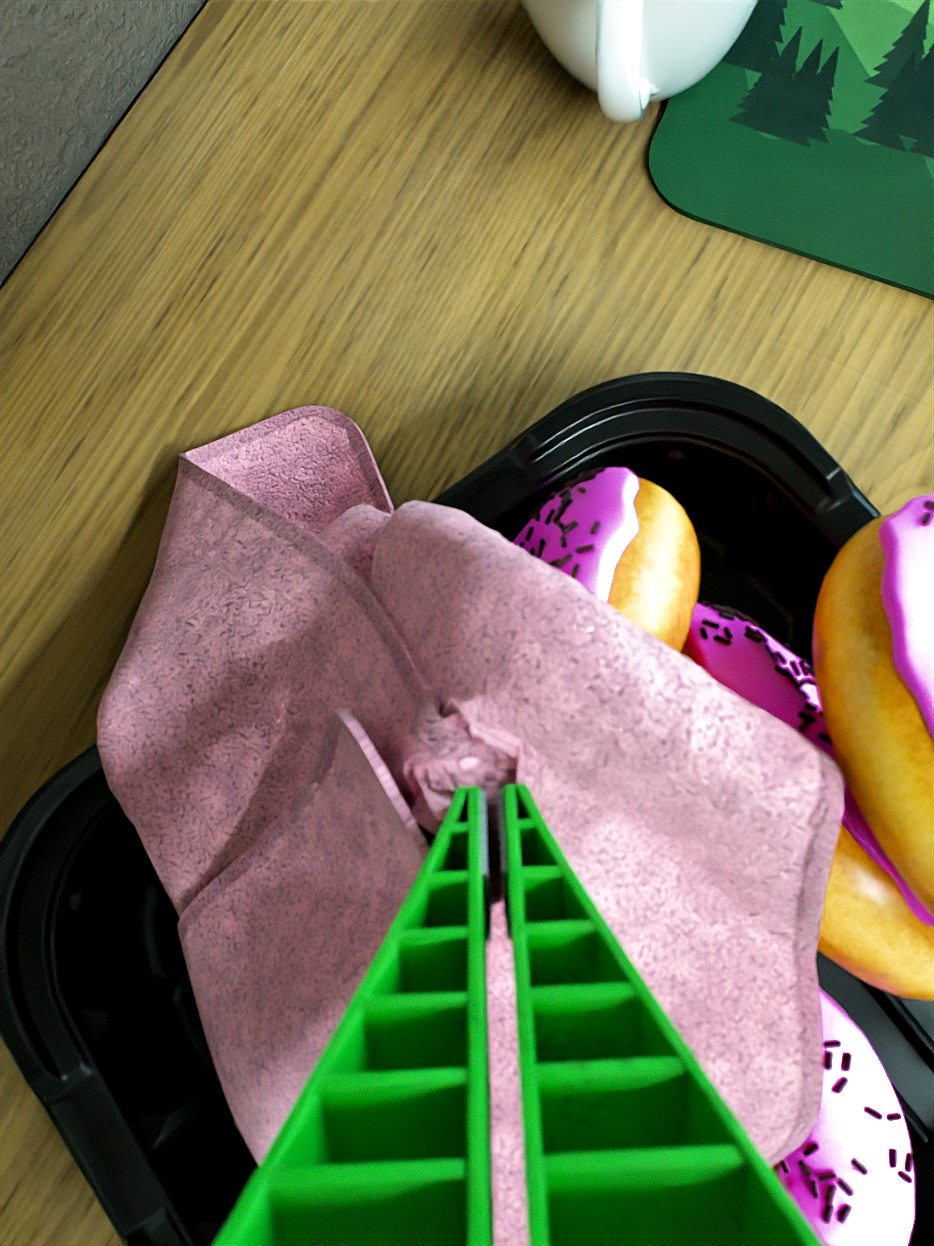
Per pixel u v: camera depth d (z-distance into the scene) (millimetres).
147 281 364
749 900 212
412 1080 137
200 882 275
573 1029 151
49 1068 257
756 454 285
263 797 273
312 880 245
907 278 343
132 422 352
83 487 348
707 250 353
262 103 378
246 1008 246
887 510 329
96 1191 255
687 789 198
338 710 219
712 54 335
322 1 386
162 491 346
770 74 364
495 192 363
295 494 340
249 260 363
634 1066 137
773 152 357
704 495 315
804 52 365
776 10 370
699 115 362
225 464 343
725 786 194
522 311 352
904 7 367
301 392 351
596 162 363
